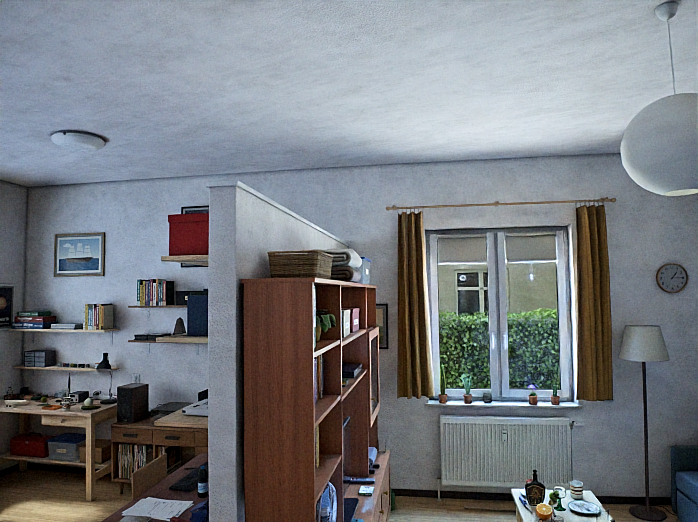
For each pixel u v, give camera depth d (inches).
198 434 169.01
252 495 75.26
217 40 90.88
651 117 74.61
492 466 165.33
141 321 195.12
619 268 166.17
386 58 99.18
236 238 78.00
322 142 154.56
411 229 172.26
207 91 114.02
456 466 167.55
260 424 75.80
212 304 77.62
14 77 103.19
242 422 78.34
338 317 98.51
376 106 125.09
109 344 196.91
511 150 165.07
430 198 178.83
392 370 177.01
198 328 85.89
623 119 134.77
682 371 160.48
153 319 194.28
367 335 136.73
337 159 174.46
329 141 153.64
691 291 161.67
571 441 162.38
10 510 158.97
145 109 124.13
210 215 78.69
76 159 167.90
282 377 75.70
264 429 75.64
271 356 76.22
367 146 159.38
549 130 144.44
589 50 95.58
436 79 109.29
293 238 110.54
